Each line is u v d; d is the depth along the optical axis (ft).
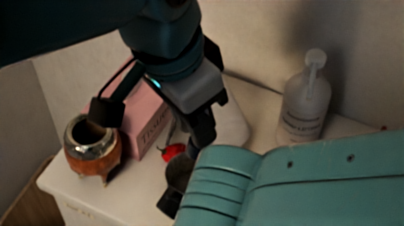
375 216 0.745
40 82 4.612
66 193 2.792
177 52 1.488
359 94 2.996
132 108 2.860
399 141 0.779
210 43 1.707
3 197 4.733
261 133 3.039
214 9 3.038
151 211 2.723
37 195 5.006
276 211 0.913
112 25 1.199
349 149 0.851
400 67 2.734
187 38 1.501
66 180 2.842
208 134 1.919
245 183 1.108
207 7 3.052
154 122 2.892
